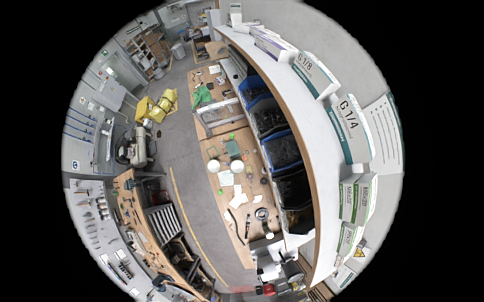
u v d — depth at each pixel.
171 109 2.067
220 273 1.512
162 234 1.084
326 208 0.155
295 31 0.149
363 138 0.095
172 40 2.633
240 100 0.563
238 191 0.902
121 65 0.885
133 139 1.369
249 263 0.787
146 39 0.943
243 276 1.472
